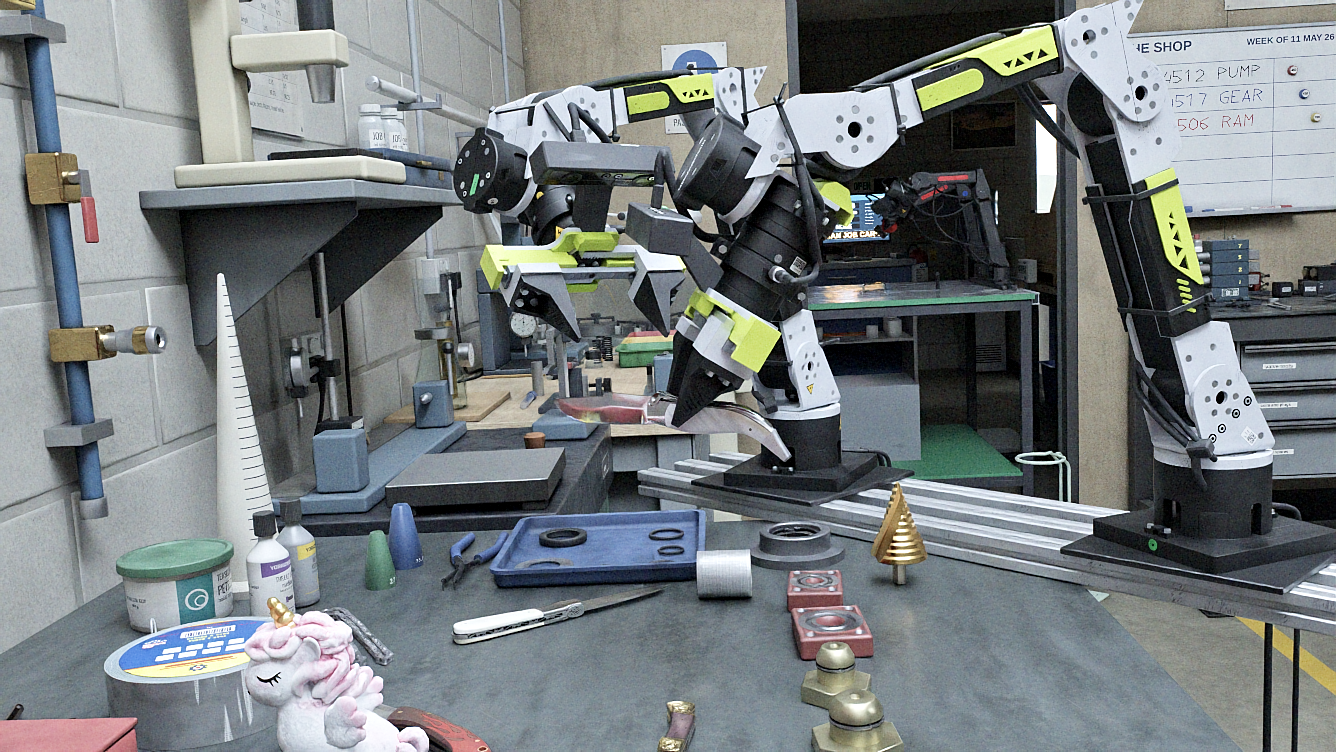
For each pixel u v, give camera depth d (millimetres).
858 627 911
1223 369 966
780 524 1194
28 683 935
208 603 1053
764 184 841
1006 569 1094
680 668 894
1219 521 976
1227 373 967
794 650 918
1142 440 4033
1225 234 4020
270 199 1366
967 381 5427
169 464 1415
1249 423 979
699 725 791
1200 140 3967
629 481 2196
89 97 1274
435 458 1580
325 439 1466
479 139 1013
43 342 1170
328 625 731
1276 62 3921
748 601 1042
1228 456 983
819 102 841
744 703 823
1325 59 3912
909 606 1006
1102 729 752
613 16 4018
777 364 1309
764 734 772
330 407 1706
